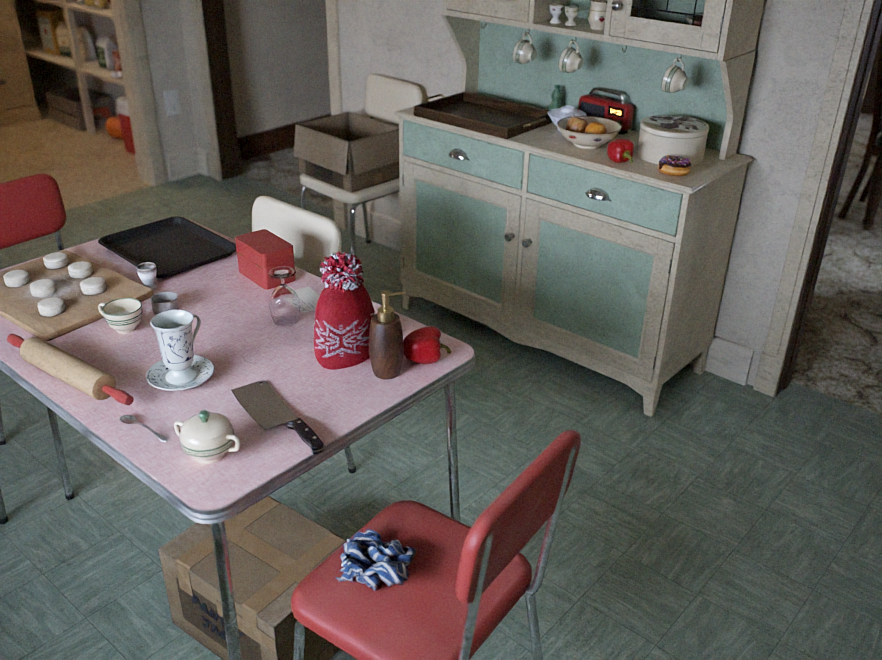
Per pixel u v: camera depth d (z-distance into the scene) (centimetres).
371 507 259.6
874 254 430.1
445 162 323.5
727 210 290.4
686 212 264.7
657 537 250.2
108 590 229.2
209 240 246.3
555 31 293.4
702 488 269.8
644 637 218.4
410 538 181.9
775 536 251.4
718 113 288.4
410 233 351.1
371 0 379.1
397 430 294.1
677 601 229.0
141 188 495.6
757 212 296.2
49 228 269.6
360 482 269.8
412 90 371.1
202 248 241.6
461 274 340.8
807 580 236.4
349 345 185.3
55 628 217.9
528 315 324.0
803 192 281.3
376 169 367.9
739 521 256.8
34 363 182.8
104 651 212.0
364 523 253.5
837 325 364.6
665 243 273.2
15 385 314.6
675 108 298.0
